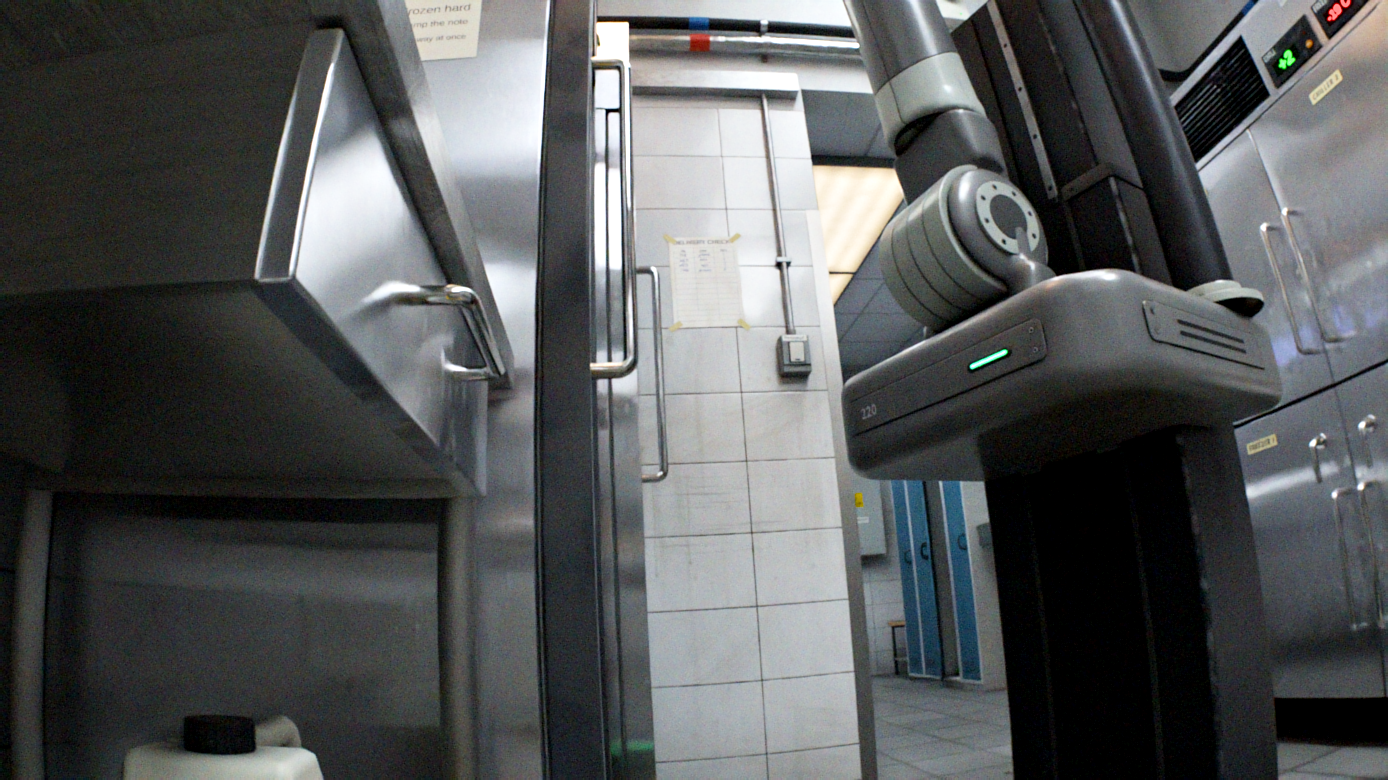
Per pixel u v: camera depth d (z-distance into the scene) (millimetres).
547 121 945
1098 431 533
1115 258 612
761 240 2373
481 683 711
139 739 640
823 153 3672
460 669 648
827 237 4400
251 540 728
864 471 610
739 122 2514
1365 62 1342
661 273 2301
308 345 312
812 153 3669
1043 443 557
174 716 655
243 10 276
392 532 750
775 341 2267
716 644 1969
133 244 248
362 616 718
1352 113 1411
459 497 680
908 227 633
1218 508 544
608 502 1439
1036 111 708
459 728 630
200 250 250
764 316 2289
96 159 258
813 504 2119
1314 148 1553
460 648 654
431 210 450
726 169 2446
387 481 670
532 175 901
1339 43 1423
